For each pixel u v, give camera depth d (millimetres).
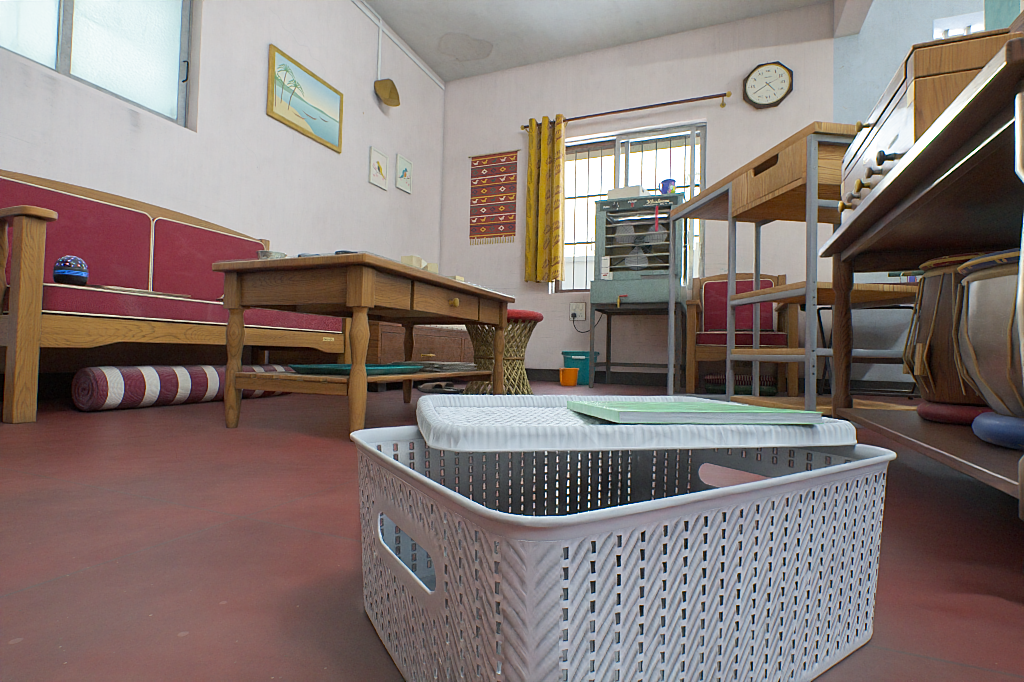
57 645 354
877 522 383
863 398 3011
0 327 1358
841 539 349
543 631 220
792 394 2849
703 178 3808
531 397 638
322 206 3216
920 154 634
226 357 2602
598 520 223
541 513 540
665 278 3183
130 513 634
